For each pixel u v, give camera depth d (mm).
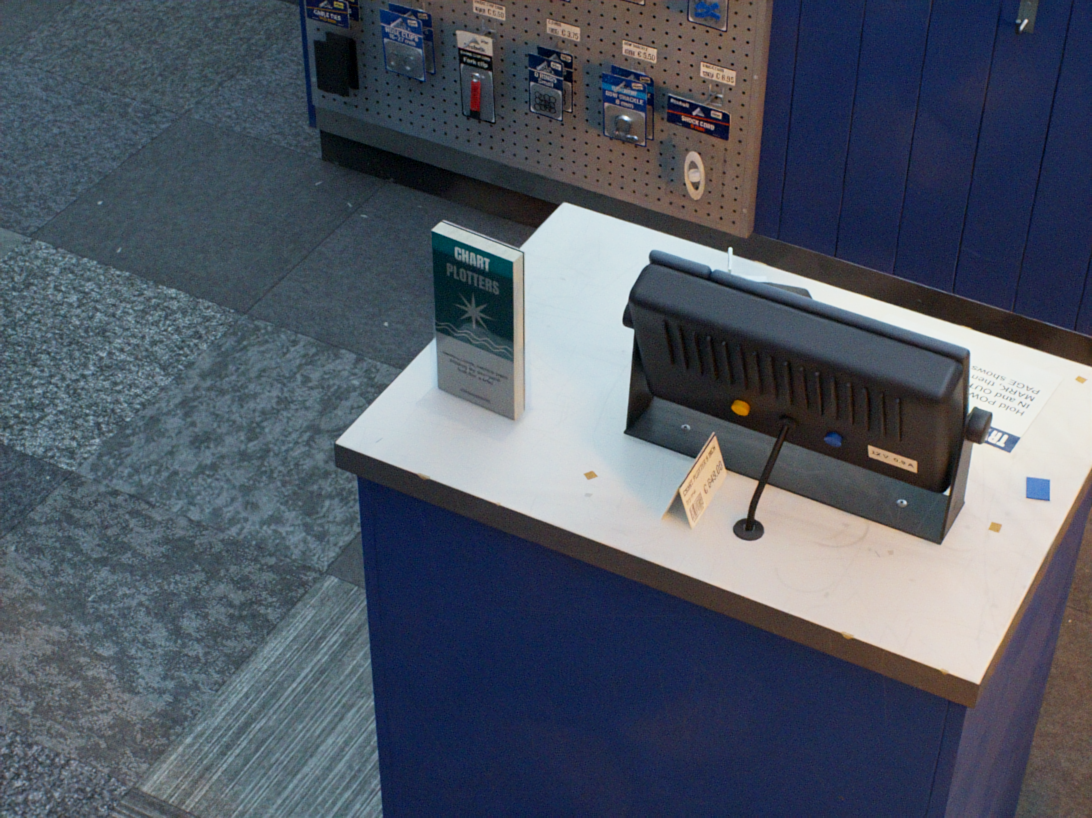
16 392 3667
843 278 3745
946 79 3399
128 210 4091
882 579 2014
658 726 2213
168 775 3021
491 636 2259
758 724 2132
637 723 2227
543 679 2260
